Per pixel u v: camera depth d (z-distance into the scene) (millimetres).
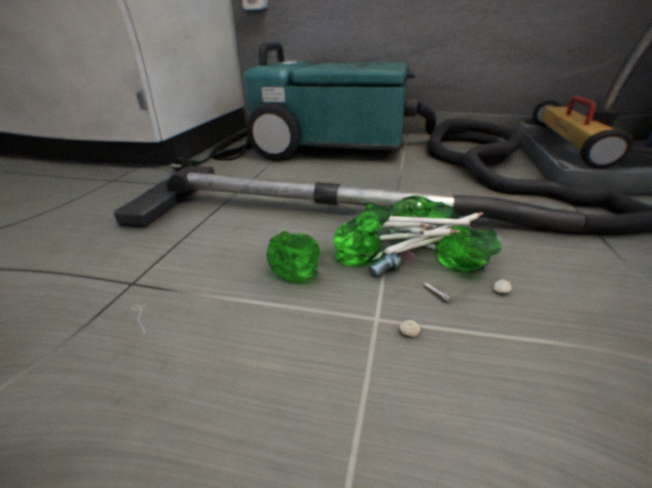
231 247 578
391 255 497
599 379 347
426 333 405
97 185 839
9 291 490
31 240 611
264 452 290
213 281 499
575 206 686
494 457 284
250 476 274
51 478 292
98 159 1000
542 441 295
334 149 1057
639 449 302
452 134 1099
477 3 989
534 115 1046
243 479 272
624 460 294
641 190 717
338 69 866
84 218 683
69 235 624
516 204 593
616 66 1000
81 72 813
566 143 1055
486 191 757
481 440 295
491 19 1000
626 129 1058
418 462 281
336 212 684
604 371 355
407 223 513
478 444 292
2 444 320
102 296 472
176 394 340
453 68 1083
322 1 1071
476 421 310
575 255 536
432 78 1110
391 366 366
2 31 812
